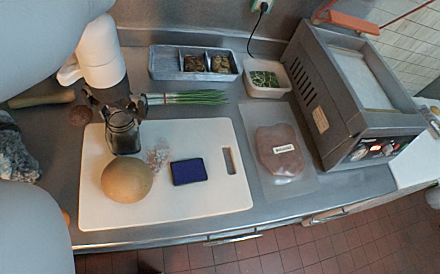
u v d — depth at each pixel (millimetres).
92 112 612
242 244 1382
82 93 408
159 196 540
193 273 1223
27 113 560
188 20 773
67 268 62
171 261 1227
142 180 461
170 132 638
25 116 554
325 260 1450
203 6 736
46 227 54
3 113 505
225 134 683
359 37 838
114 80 350
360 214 1719
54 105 596
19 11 108
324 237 1539
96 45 279
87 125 580
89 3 177
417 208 1925
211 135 668
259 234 709
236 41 878
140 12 703
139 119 484
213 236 1130
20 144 468
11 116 542
